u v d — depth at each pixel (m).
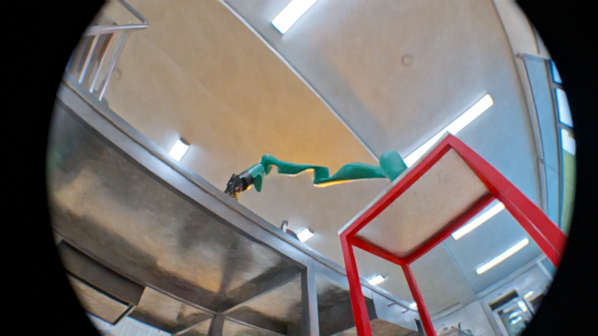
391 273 4.566
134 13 0.895
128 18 1.653
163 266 0.881
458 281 4.806
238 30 1.849
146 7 1.628
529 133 2.776
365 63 2.238
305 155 2.624
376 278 4.585
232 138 2.645
